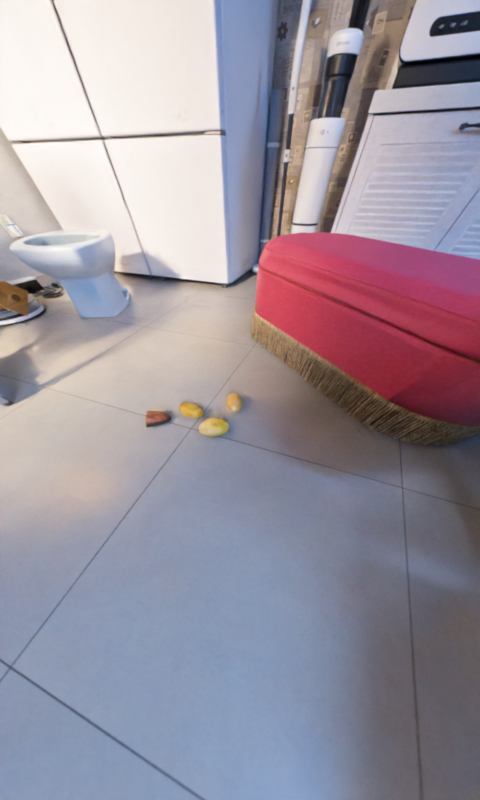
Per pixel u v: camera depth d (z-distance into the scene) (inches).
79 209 51.72
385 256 20.86
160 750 11.56
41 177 48.18
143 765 11.27
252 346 38.86
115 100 34.73
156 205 45.89
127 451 24.11
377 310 18.19
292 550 17.71
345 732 11.92
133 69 31.55
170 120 34.75
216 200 41.92
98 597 15.76
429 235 39.51
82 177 45.66
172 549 17.78
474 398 16.30
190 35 27.84
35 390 31.01
